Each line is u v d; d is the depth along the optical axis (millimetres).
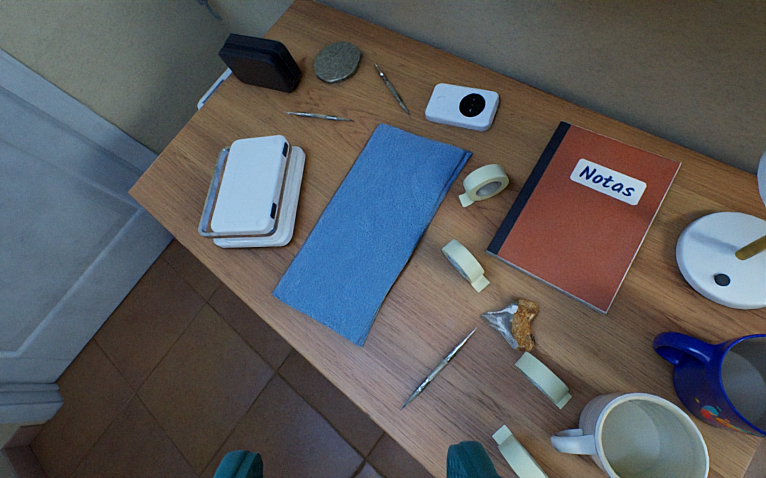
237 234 575
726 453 399
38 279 1326
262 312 578
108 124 1161
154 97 1239
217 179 639
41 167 1176
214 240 613
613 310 467
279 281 588
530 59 574
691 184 495
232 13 1166
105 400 1495
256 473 128
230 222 571
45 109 1028
